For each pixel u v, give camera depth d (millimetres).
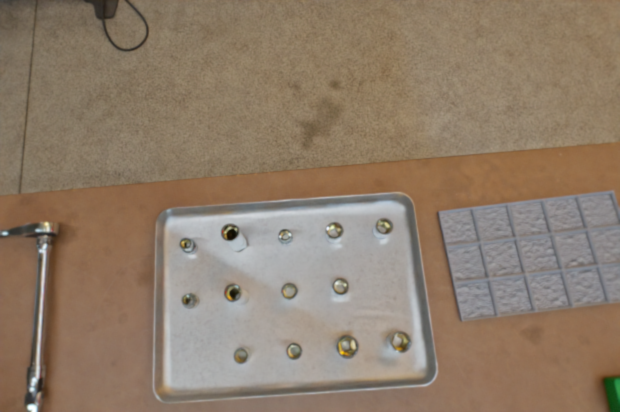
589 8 1670
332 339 508
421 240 539
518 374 498
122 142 1559
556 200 547
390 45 1643
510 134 1541
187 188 562
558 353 503
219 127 1568
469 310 515
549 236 535
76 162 1542
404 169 564
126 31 1680
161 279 524
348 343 507
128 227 550
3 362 511
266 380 498
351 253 534
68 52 1661
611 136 1532
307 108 1581
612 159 562
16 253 544
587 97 1573
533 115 1558
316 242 538
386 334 508
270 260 533
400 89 1594
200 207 534
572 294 517
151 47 1659
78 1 1721
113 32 1680
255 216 548
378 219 516
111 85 1620
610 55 1615
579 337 507
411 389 495
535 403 489
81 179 1525
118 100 1603
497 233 538
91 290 531
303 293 522
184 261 535
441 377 498
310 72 1619
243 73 1623
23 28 1692
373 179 561
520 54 1623
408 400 492
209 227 545
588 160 563
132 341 514
